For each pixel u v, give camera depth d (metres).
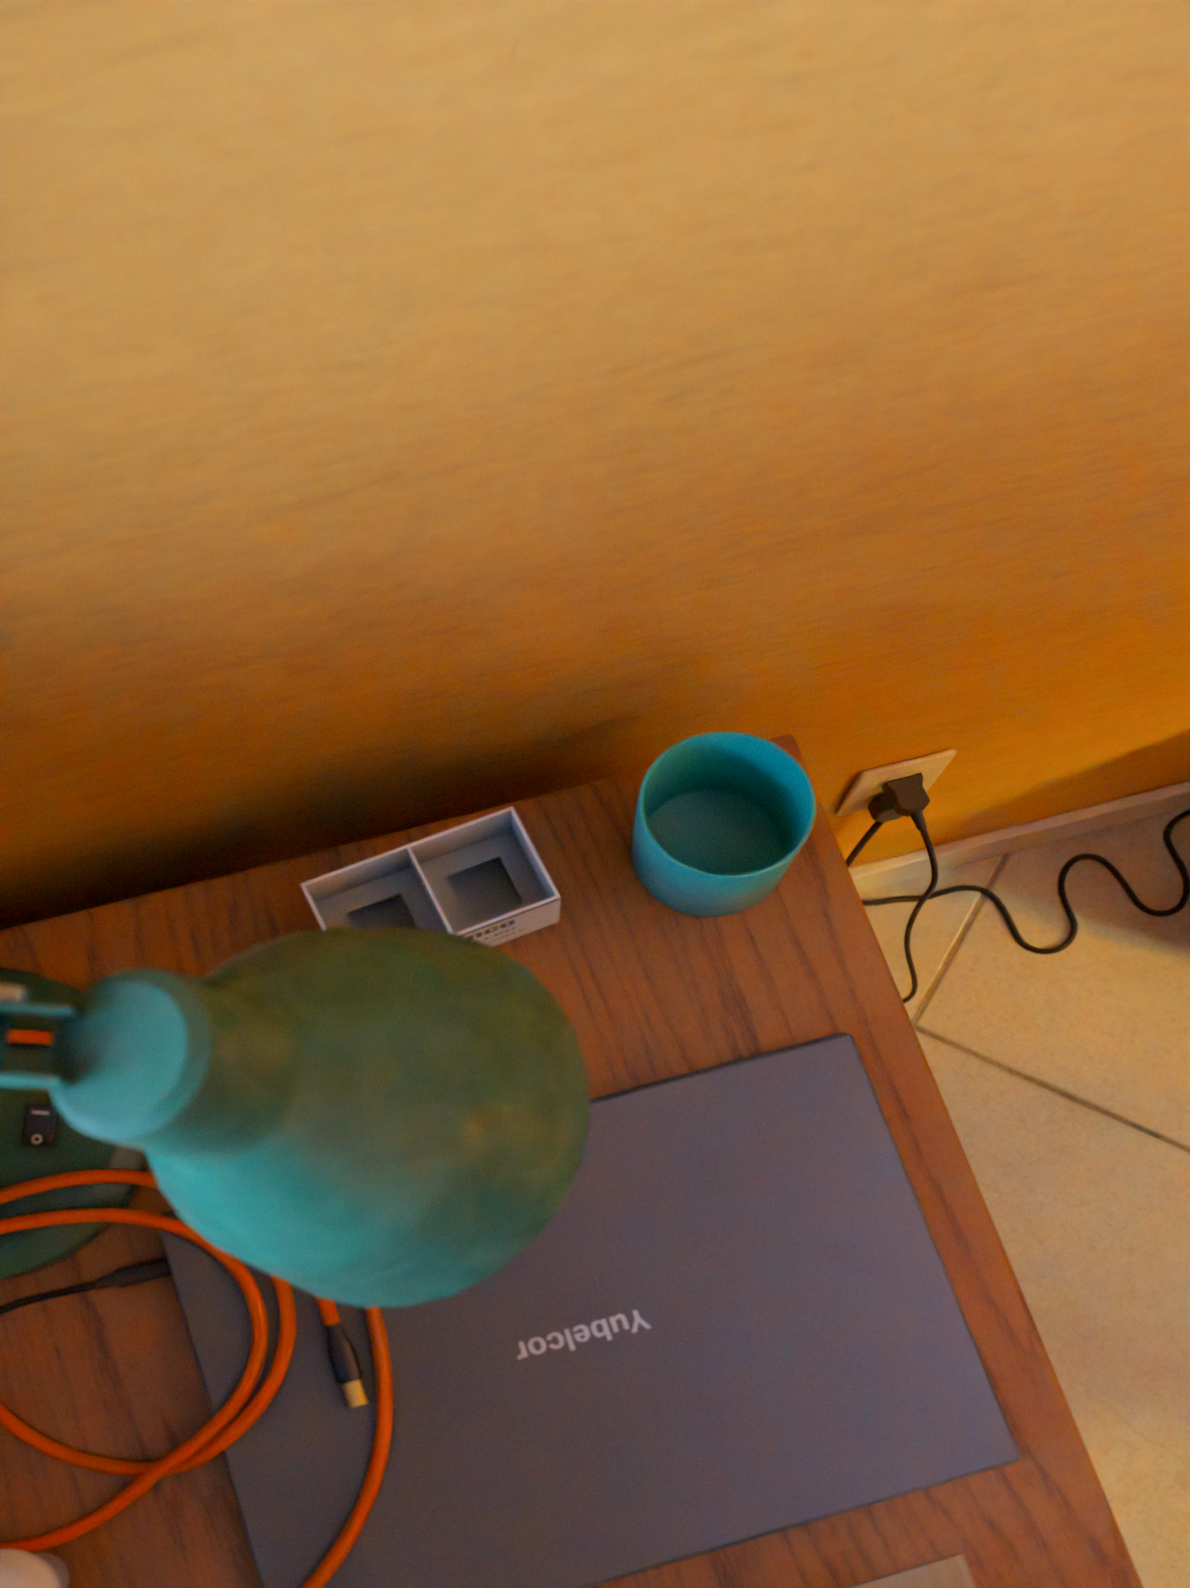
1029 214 0.572
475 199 0.484
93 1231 0.864
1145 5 0.480
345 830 1.059
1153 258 0.625
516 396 0.598
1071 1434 0.861
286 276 0.495
